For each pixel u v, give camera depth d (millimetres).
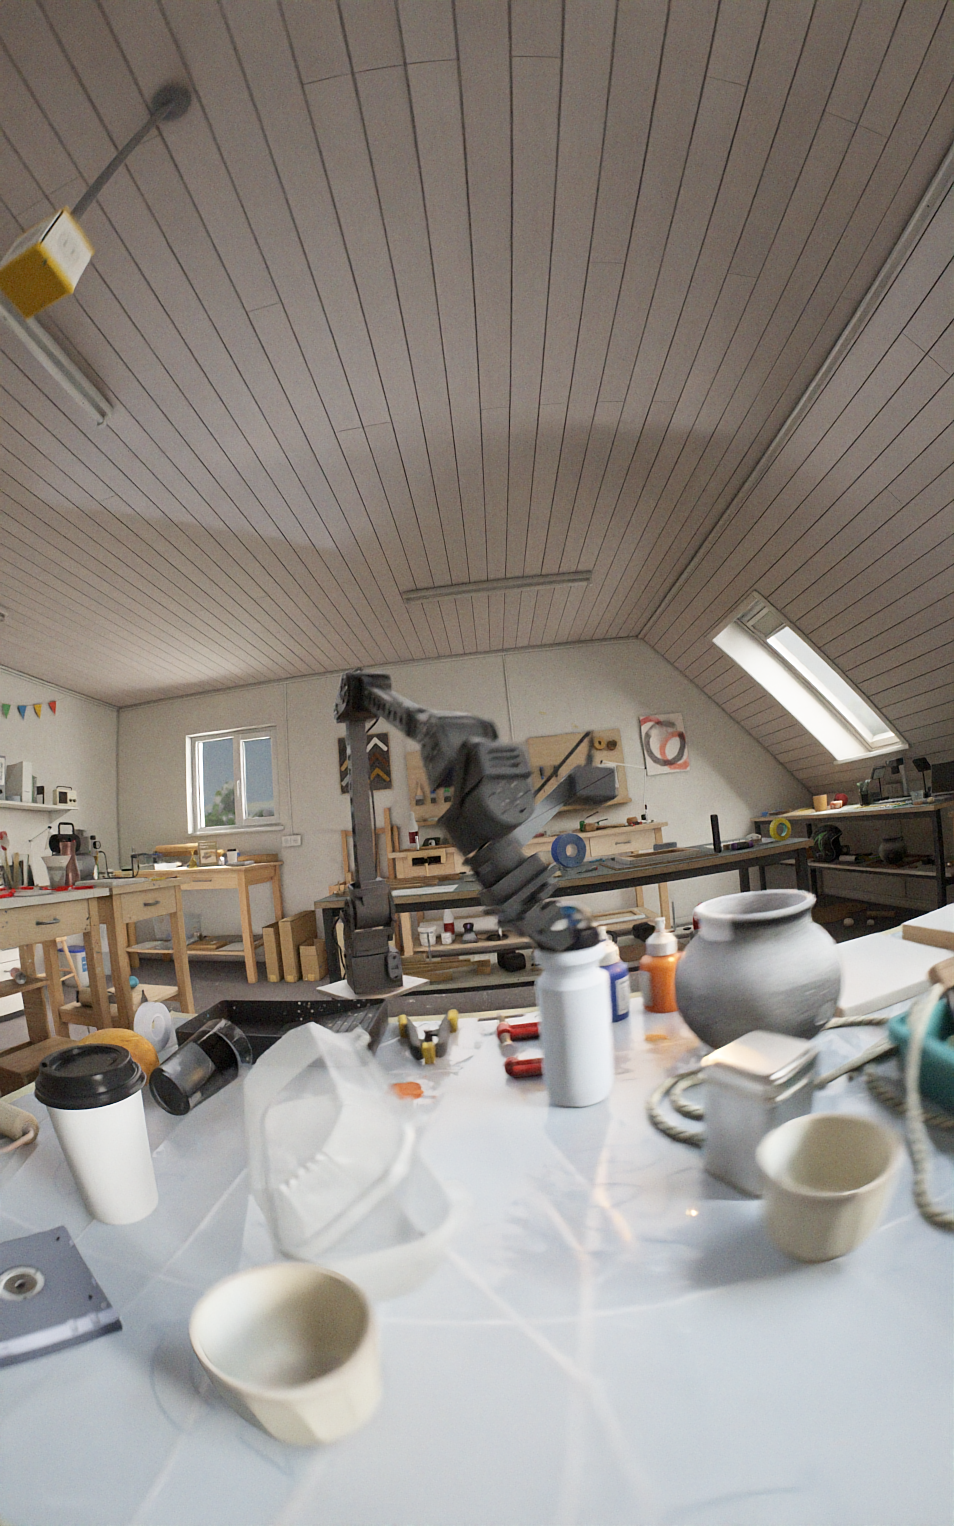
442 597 3232
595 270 1147
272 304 1166
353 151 744
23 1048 1546
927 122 352
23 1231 206
